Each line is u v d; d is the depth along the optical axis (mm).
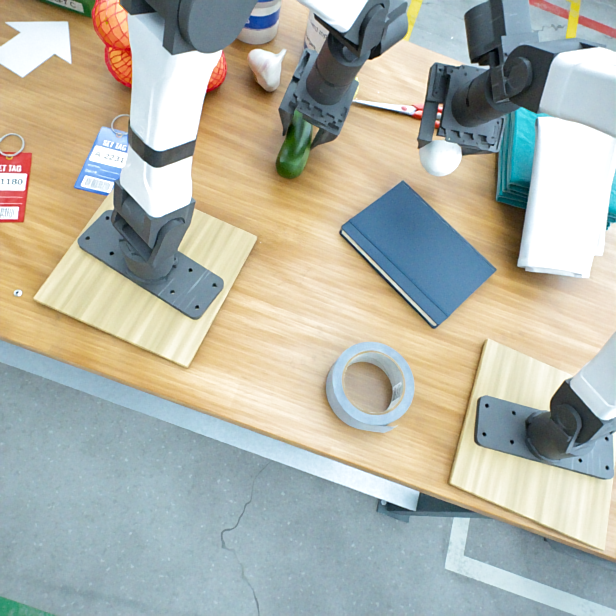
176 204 540
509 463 655
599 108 443
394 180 817
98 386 1208
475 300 755
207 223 714
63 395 1412
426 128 686
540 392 702
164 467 1385
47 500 1306
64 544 1275
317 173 795
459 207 818
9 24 803
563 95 468
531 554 1465
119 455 1377
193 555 1315
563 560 1474
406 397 630
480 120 621
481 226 811
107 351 632
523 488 645
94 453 1368
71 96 771
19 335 621
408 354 702
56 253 670
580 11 2535
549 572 1454
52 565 1254
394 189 786
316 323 696
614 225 861
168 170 498
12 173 703
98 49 816
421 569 1398
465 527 1462
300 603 1315
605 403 518
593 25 2507
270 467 1433
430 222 773
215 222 717
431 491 635
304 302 705
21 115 743
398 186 790
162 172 493
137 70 418
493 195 841
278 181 777
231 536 1348
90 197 711
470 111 614
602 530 642
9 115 739
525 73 490
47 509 1299
